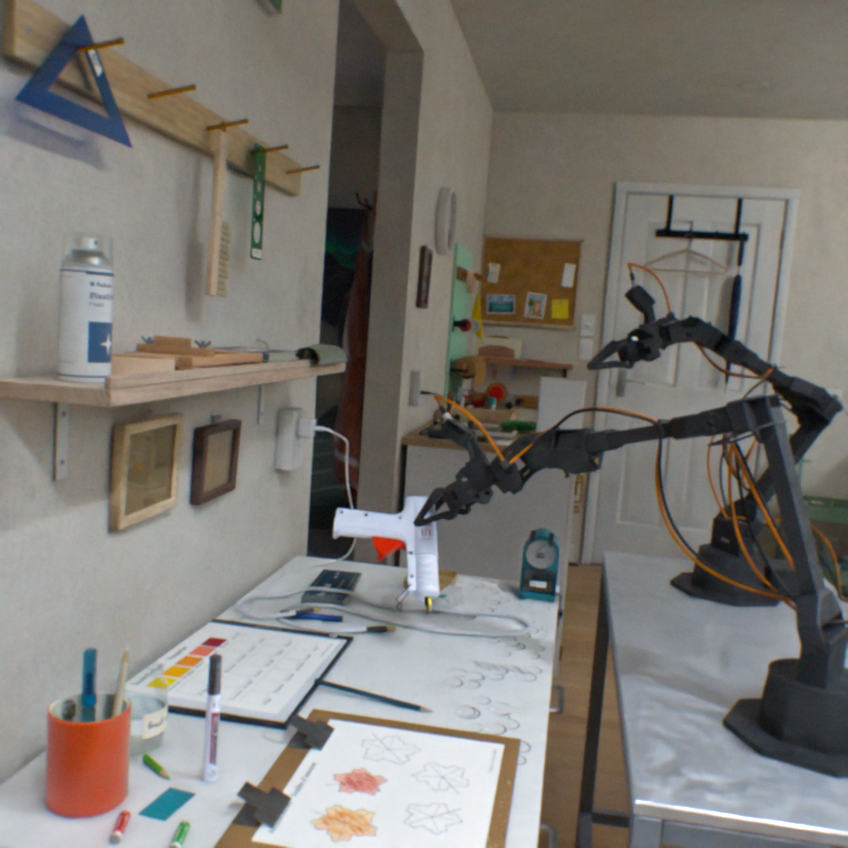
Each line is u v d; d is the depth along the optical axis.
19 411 0.952
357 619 1.542
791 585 1.816
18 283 0.930
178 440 1.299
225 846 0.854
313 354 1.579
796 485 1.168
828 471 4.732
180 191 1.275
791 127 4.600
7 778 0.990
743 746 1.124
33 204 0.943
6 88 0.884
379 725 1.133
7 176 0.897
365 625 1.515
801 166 4.609
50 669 1.056
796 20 3.220
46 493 1.015
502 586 1.801
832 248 4.622
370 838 0.884
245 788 0.925
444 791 0.983
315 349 1.532
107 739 0.891
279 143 1.653
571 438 1.352
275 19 1.577
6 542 0.950
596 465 1.354
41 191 0.955
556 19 3.382
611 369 4.880
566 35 3.555
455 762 1.050
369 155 4.996
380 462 3.042
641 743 1.113
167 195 1.238
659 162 4.729
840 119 4.542
